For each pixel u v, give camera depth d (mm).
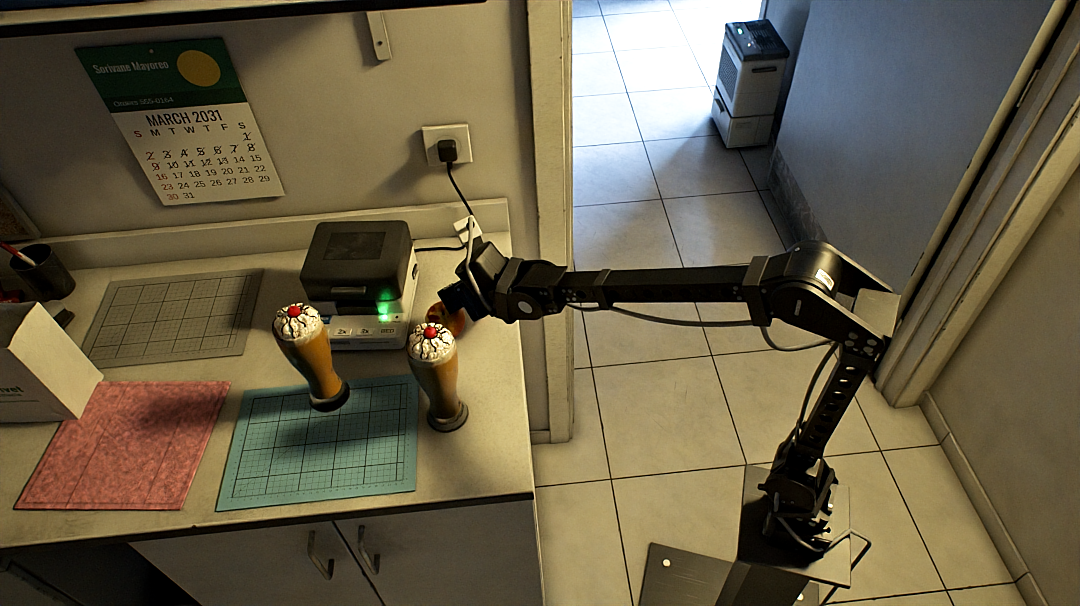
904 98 1862
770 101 2909
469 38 1144
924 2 1738
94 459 1110
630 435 2132
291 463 1096
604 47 3719
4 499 1073
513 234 1478
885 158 1983
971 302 1795
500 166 1342
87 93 1150
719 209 2817
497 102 1238
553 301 993
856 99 2113
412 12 1103
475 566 1303
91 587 1348
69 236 1359
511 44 1159
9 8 818
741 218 2777
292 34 1110
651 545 1888
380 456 1099
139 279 1381
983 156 1612
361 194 1360
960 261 1757
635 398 2222
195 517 1043
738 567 1363
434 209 1382
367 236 1248
